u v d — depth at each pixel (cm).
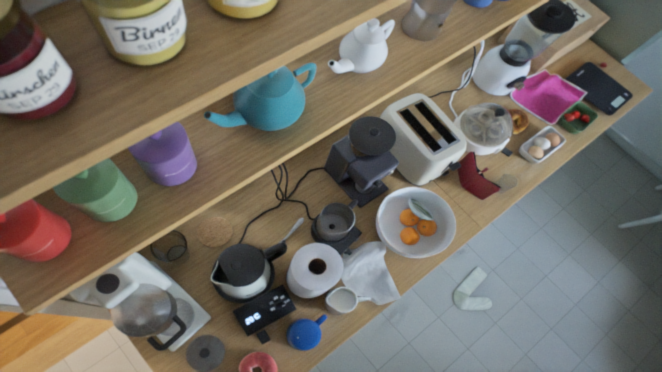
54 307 126.9
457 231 140.0
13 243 59.4
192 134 81.7
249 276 108.2
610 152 268.0
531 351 215.7
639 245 245.4
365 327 211.0
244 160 80.9
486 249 233.9
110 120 44.3
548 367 213.7
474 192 144.2
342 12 53.5
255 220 133.7
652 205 256.7
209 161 80.0
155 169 69.0
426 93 159.8
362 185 125.4
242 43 49.9
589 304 228.6
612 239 244.9
